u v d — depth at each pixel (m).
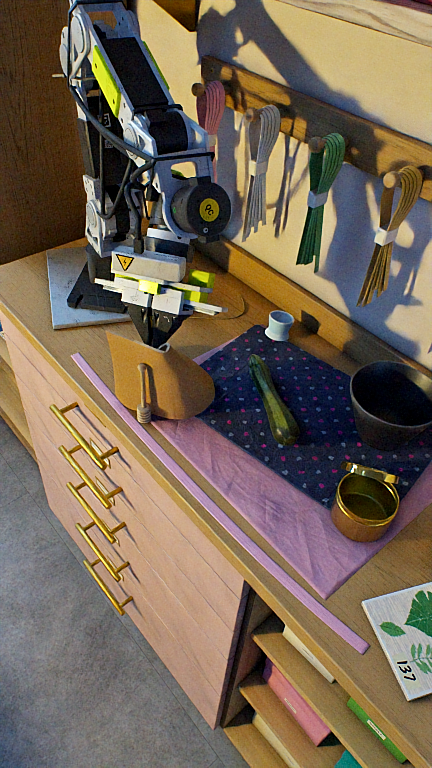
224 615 0.876
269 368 0.932
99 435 0.976
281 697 1.052
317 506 0.749
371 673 0.603
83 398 0.887
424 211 0.763
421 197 0.738
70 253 1.130
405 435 0.760
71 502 1.384
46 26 0.960
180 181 0.690
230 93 0.920
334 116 0.787
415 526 0.737
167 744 1.320
